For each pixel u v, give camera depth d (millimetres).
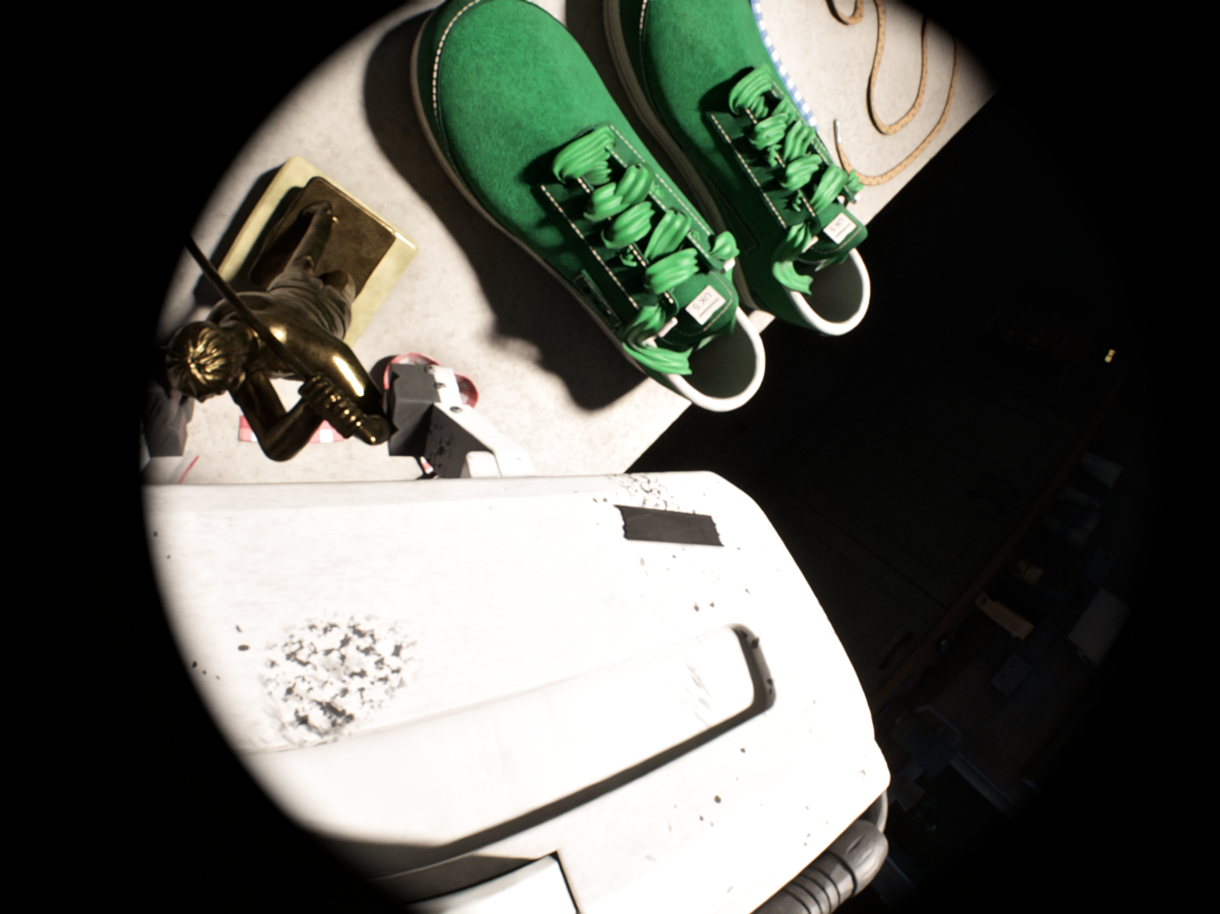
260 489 58
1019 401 1476
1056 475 1285
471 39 160
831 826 73
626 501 90
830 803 63
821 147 245
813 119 320
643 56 211
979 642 1623
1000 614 1223
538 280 277
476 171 198
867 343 1888
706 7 197
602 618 69
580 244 221
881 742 1616
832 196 249
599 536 81
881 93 344
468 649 56
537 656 60
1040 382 1445
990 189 1867
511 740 53
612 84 240
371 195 207
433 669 53
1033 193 1926
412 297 242
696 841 51
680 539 89
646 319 229
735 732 65
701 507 100
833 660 85
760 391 1650
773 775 62
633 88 235
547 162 200
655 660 71
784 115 230
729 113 230
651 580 79
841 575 1503
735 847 52
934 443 1563
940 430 1582
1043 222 1778
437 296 249
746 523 104
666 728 63
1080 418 1328
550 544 74
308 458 250
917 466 1554
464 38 159
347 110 181
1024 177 2002
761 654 79
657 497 96
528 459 98
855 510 1594
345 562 56
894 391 1755
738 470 1821
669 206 219
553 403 326
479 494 75
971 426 1531
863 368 1926
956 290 1886
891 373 1794
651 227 215
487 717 54
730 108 227
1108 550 1531
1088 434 1285
